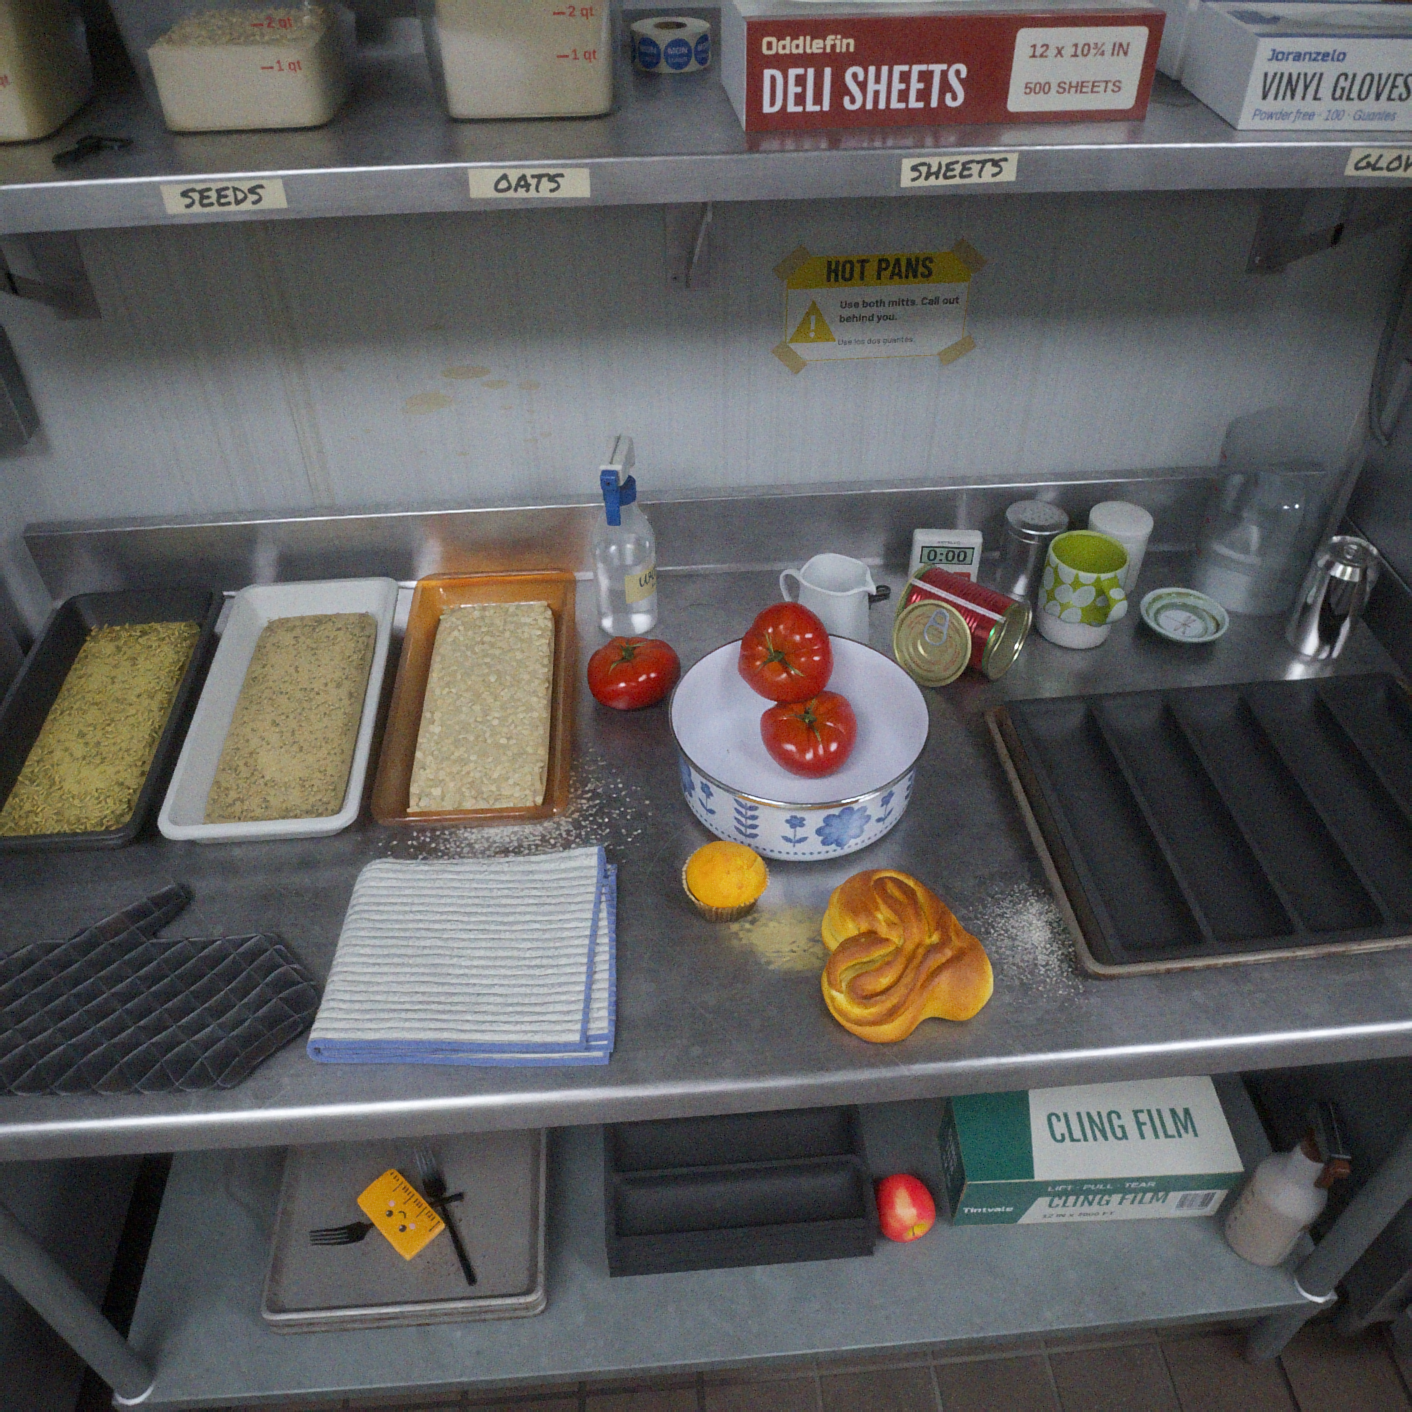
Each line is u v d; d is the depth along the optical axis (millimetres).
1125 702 1203
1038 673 1282
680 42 989
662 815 1131
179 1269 1461
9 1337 1289
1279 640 1322
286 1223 1452
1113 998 976
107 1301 1662
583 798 1148
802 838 1051
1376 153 877
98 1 1019
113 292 1189
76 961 996
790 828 1043
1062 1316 1416
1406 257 1272
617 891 1063
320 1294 1399
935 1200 1526
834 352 1296
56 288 1149
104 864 1089
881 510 1388
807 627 1125
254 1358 1384
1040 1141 1448
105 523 1330
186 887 1056
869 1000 933
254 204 840
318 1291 1402
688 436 1351
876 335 1287
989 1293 1437
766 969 1000
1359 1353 1599
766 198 868
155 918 1028
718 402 1326
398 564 1386
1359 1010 964
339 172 832
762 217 1194
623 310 1247
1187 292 1281
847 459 1387
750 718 1228
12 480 1317
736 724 1222
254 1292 1441
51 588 1368
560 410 1317
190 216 843
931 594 1258
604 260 1210
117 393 1261
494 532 1366
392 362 1264
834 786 1155
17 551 1378
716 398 1323
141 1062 924
